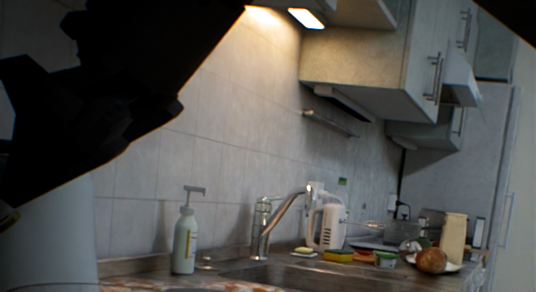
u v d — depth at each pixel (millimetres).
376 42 2045
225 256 1767
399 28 2023
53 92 274
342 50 2074
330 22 2029
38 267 587
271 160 2010
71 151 334
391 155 3755
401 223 3244
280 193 2131
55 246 596
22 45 983
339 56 2078
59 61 1063
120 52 321
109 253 1280
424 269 2073
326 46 2085
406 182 4065
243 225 1885
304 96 2201
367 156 3199
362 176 3167
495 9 374
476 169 3953
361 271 2031
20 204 354
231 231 1812
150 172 1373
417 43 2115
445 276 2098
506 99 3868
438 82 2439
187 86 1461
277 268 1835
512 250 4579
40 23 1010
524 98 4452
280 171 2099
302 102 2192
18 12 965
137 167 1325
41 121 328
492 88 3881
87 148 304
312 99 2284
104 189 1232
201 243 1650
